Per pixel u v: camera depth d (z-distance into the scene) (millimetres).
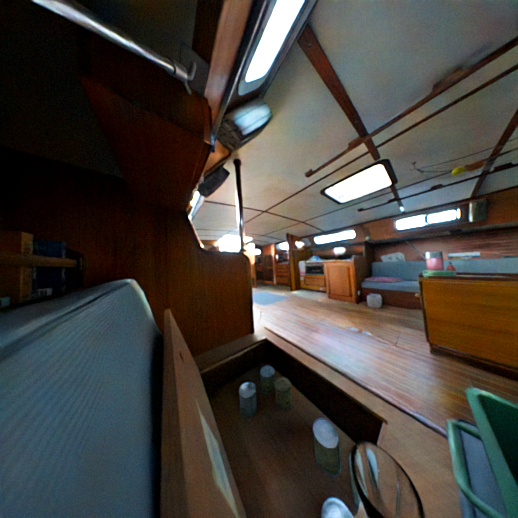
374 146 876
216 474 168
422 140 851
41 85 260
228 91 335
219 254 740
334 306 1963
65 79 253
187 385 234
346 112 643
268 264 4478
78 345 96
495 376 723
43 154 411
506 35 448
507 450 206
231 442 473
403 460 281
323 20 380
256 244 4625
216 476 165
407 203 1715
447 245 2103
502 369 716
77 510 51
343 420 489
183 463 105
